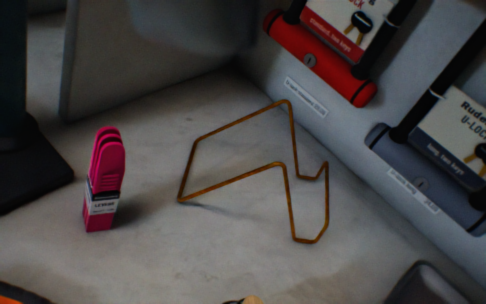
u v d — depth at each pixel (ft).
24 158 1.397
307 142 1.997
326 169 1.710
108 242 1.364
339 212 1.777
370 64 1.603
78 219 1.381
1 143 1.374
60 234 1.330
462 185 1.682
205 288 1.372
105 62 1.527
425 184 1.588
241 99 2.041
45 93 1.672
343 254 1.643
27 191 1.328
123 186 1.516
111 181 1.232
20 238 1.282
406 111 1.717
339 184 1.885
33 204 1.364
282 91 2.067
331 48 1.823
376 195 1.918
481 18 1.438
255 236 1.563
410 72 1.651
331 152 2.016
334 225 1.722
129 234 1.406
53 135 1.558
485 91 1.511
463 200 1.549
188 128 1.803
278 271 1.500
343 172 1.945
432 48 1.569
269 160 1.839
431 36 1.557
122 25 1.462
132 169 1.576
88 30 1.371
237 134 1.877
